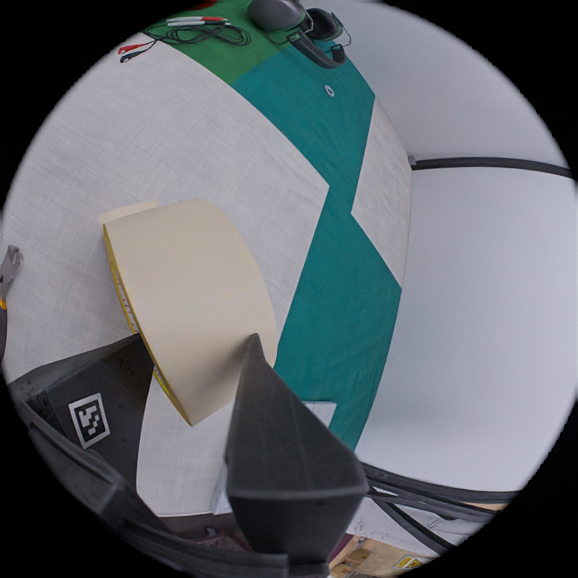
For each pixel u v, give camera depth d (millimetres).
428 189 682
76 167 100
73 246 114
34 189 70
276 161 259
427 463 385
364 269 440
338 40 344
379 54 353
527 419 251
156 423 169
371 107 484
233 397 108
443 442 388
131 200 147
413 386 508
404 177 661
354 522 137
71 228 110
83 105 78
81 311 123
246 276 96
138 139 137
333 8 214
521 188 420
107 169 124
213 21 122
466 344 457
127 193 143
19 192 56
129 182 142
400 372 547
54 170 83
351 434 484
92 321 131
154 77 122
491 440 302
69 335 114
